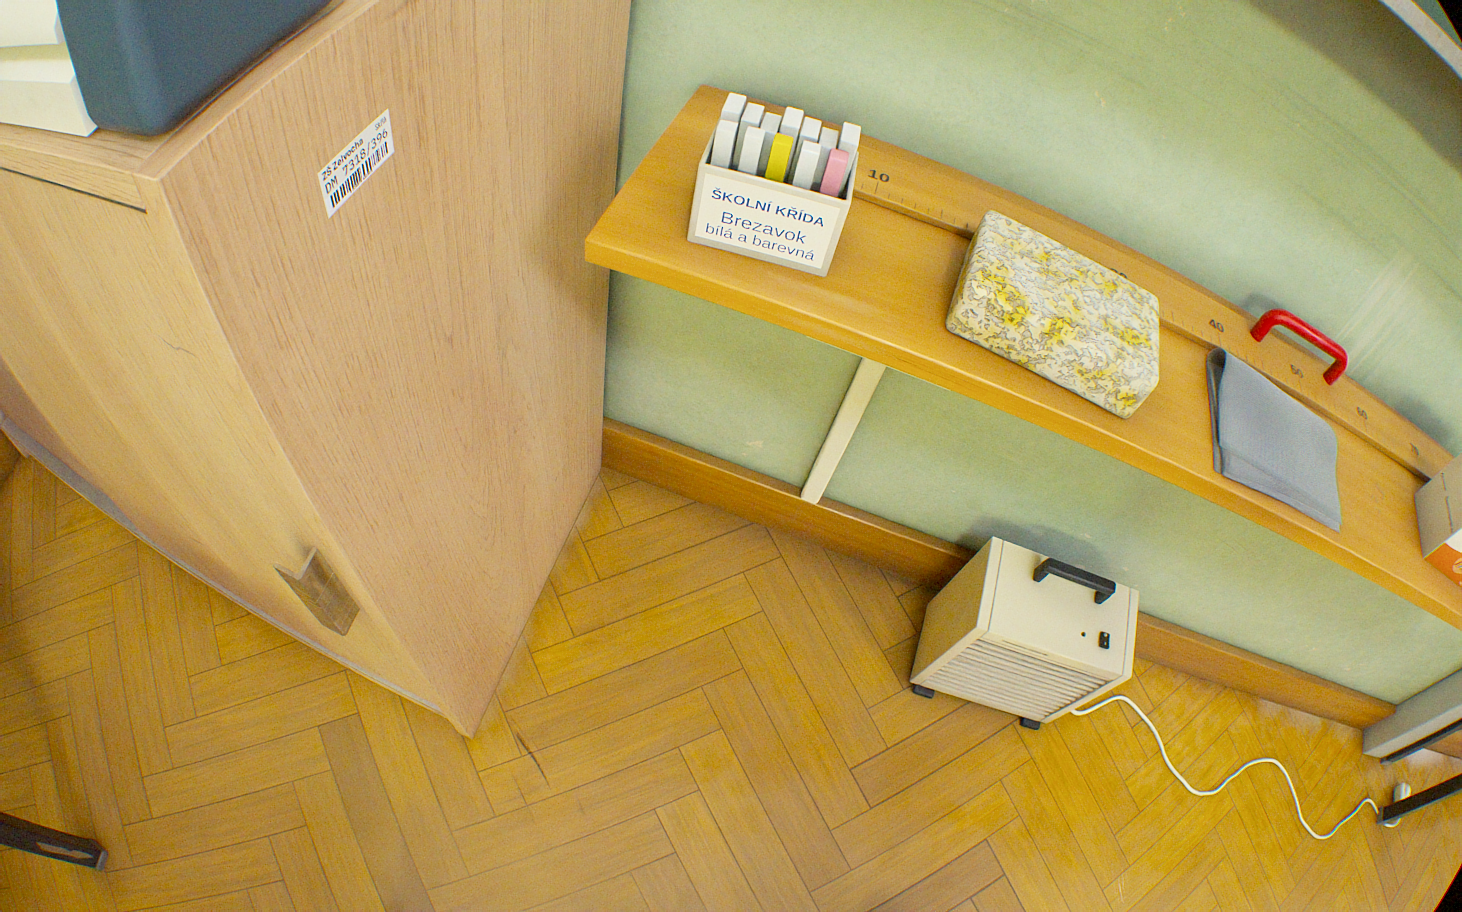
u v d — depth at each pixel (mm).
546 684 930
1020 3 443
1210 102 433
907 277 494
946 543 996
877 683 985
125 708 791
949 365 457
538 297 608
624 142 668
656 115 634
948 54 500
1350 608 791
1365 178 401
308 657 893
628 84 615
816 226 449
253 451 364
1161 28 408
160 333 295
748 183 435
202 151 206
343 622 528
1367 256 449
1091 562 928
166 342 300
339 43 251
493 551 730
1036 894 838
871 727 951
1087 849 876
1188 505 777
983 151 556
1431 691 833
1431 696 828
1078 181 541
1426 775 940
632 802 865
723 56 566
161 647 852
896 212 530
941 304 485
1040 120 513
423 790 832
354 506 422
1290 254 493
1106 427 451
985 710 979
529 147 476
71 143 200
